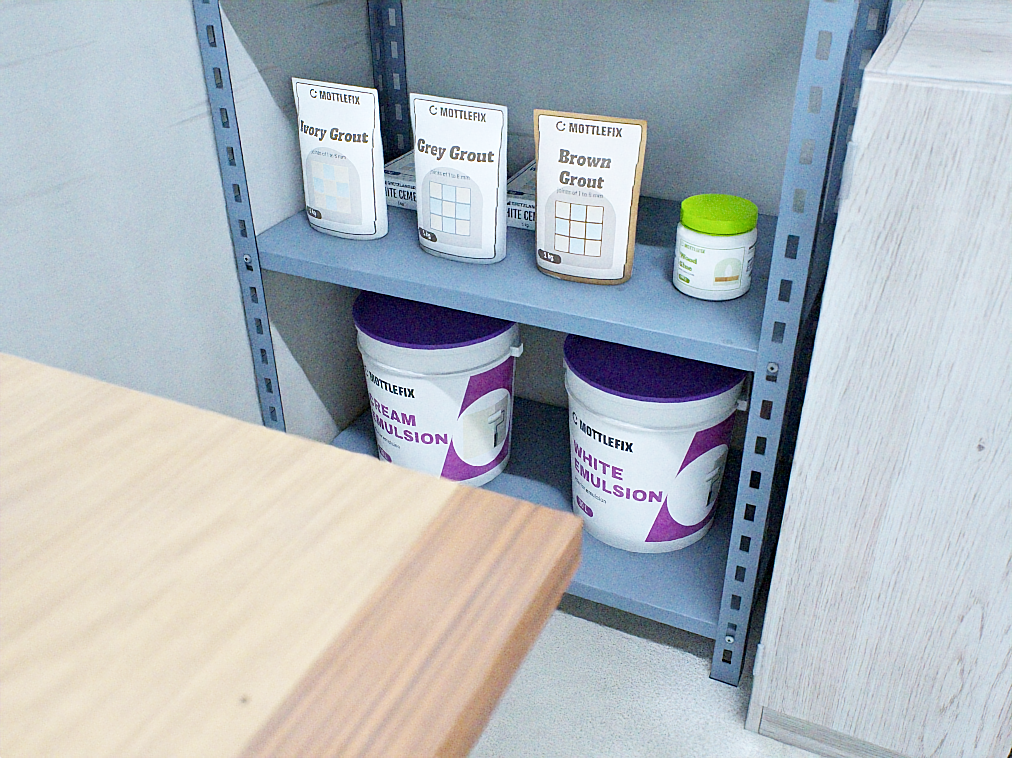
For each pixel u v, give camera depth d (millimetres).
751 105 1353
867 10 1227
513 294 1188
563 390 1737
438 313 1464
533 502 1510
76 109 1047
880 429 950
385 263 1269
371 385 1481
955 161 803
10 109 974
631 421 1279
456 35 1491
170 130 1179
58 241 1063
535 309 1162
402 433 1479
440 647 419
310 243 1327
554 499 1517
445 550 473
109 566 464
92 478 525
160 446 550
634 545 1403
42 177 1026
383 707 392
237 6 1238
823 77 894
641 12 1355
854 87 1278
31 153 1007
